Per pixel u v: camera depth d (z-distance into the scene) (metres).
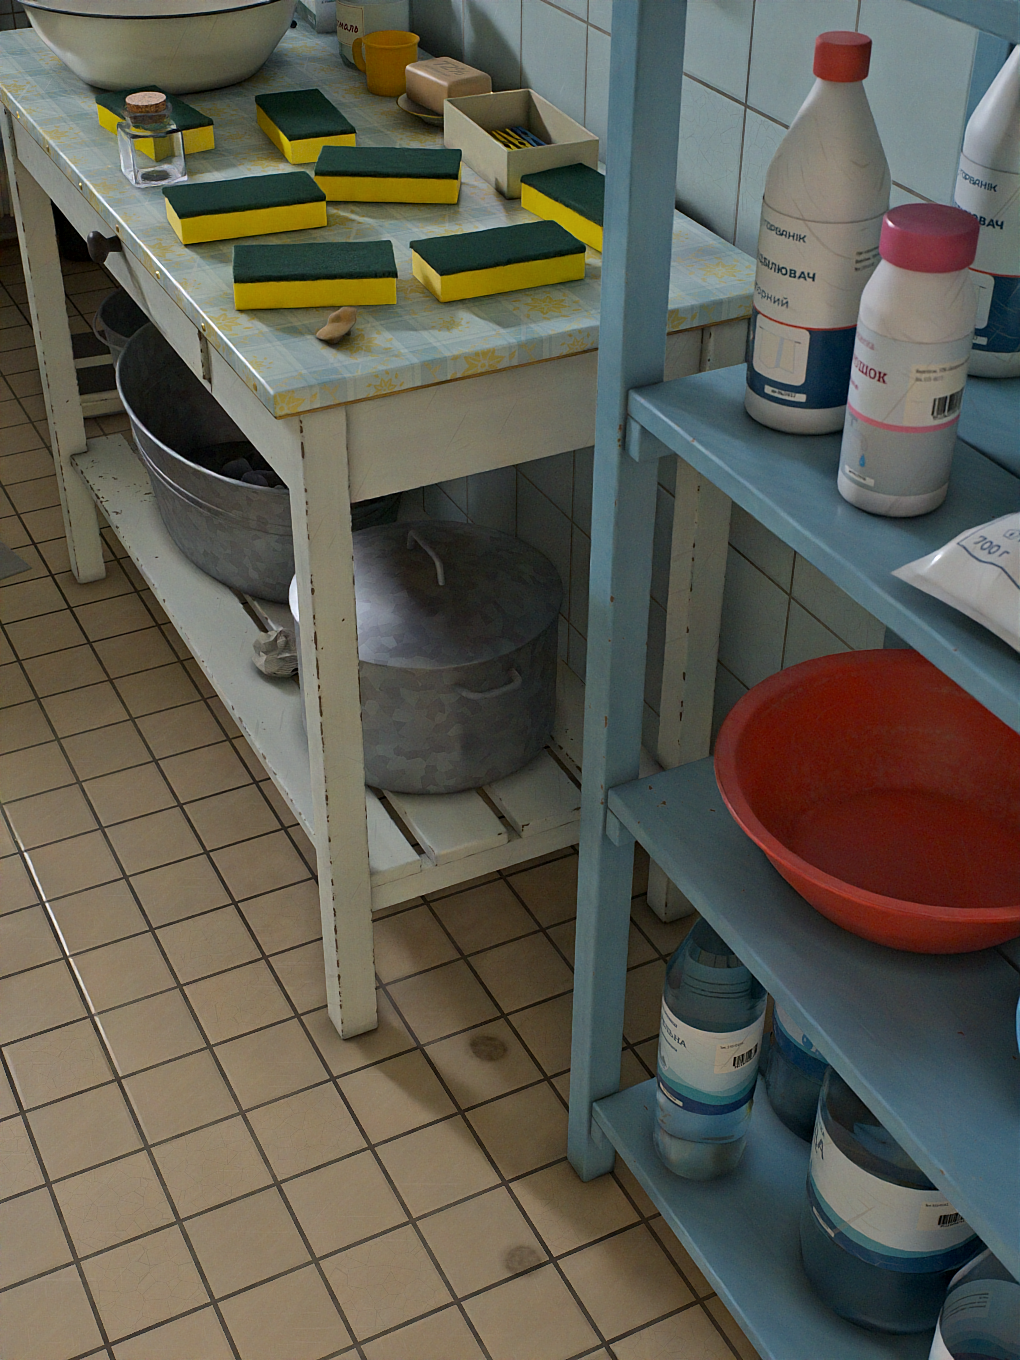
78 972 1.974
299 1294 1.639
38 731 2.333
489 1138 1.789
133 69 1.974
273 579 2.165
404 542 1.932
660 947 2.014
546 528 2.272
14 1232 1.692
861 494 1.101
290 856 2.136
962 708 1.441
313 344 1.487
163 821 2.187
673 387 1.248
